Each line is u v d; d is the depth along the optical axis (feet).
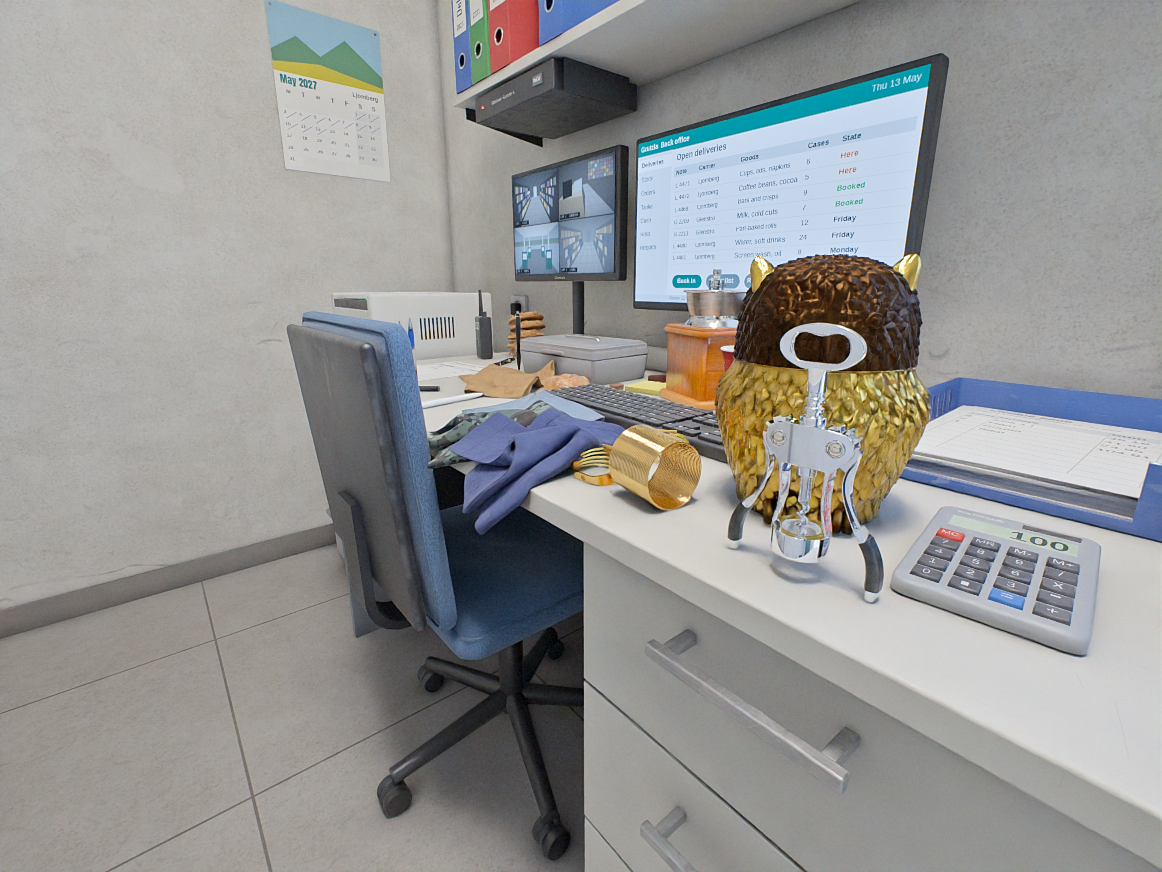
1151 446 1.908
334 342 2.249
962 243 2.651
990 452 1.850
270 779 3.437
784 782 1.276
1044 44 2.309
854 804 1.140
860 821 1.135
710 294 2.819
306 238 5.744
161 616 5.123
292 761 3.566
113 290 4.850
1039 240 2.427
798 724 1.217
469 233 6.374
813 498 1.446
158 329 5.106
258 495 5.936
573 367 3.601
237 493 5.801
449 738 3.375
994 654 0.982
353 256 6.076
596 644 1.796
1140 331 2.228
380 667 4.438
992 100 2.473
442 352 5.024
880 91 2.415
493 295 6.183
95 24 4.459
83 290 4.726
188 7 4.799
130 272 4.899
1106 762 0.761
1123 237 2.222
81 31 4.416
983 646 1.004
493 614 2.644
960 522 1.384
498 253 5.953
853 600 1.150
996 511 1.597
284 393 5.902
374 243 6.192
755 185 2.957
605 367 3.529
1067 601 1.052
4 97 4.225
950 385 2.546
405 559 2.274
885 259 2.513
